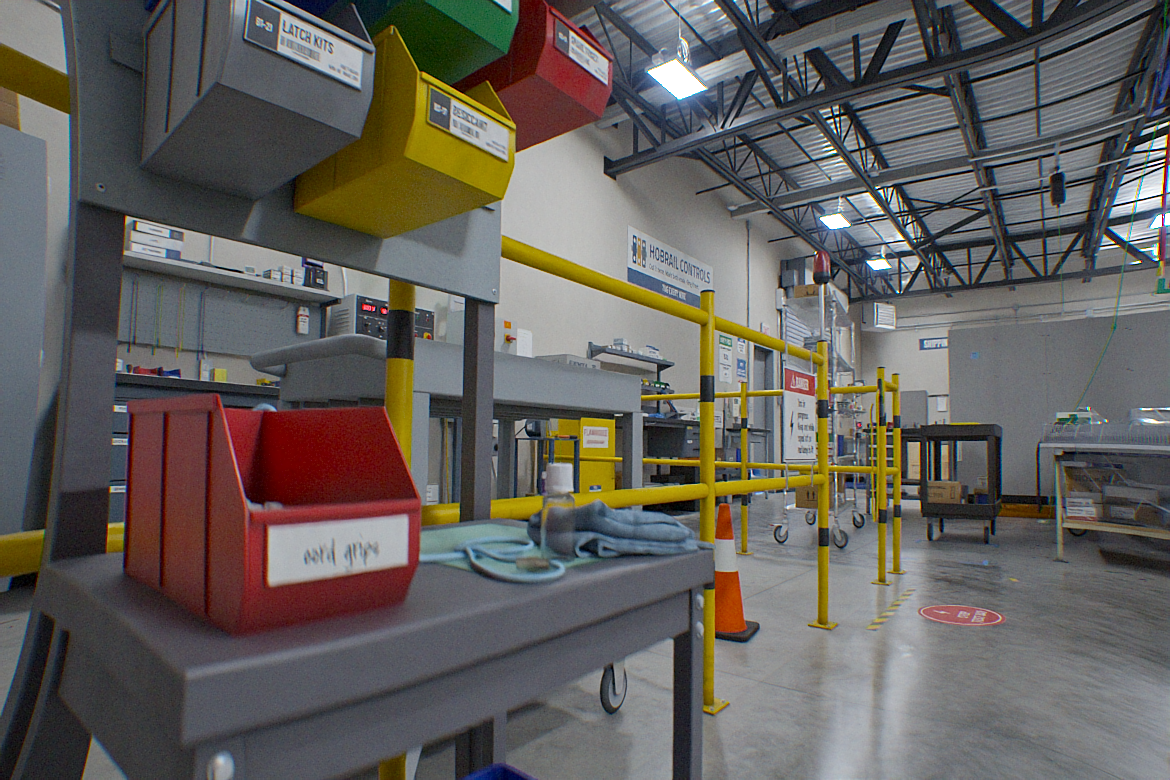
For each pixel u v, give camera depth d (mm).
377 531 448
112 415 630
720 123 6475
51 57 3339
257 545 378
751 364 10518
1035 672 2125
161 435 471
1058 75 6777
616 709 1878
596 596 597
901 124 8063
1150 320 6646
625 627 659
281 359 1429
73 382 605
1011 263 13507
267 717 349
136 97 644
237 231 733
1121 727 1793
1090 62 6632
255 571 376
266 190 711
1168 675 2274
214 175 662
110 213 632
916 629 2733
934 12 4889
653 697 2009
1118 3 4397
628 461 1915
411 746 446
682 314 1867
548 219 6549
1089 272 10845
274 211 771
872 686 2079
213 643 363
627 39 6676
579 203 6968
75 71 622
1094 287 12573
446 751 1615
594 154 7210
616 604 623
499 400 1477
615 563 670
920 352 14913
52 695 556
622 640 654
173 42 572
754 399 10956
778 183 10151
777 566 4274
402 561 465
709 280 9385
